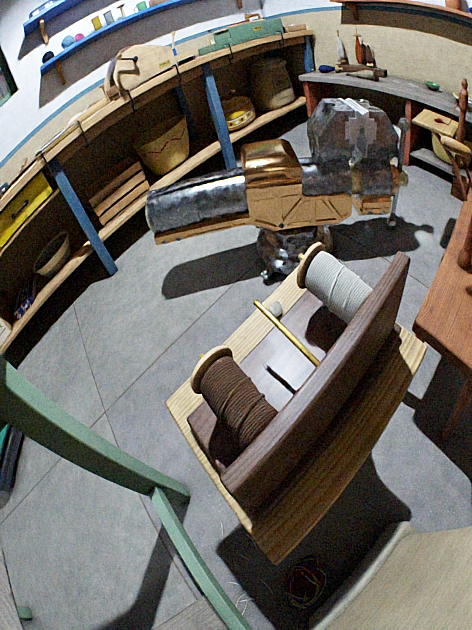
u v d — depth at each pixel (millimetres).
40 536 757
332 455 330
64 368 1255
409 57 1073
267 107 1902
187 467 819
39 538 752
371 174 874
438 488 530
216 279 1253
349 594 384
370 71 1198
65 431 356
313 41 1587
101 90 1372
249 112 1777
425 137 1382
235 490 210
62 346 1362
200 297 1220
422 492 547
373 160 860
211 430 380
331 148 808
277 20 1309
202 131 2037
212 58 1231
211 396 306
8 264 1459
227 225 1041
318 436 319
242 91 2049
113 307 1387
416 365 350
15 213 998
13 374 290
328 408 280
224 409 293
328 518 615
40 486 897
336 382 250
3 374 264
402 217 1133
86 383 1148
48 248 1550
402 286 299
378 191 905
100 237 1478
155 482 589
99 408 1047
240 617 389
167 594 591
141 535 717
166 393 999
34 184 1011
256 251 1280
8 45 751
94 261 1761
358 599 351
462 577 130
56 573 658
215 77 1834
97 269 1680
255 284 1166
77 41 1016
